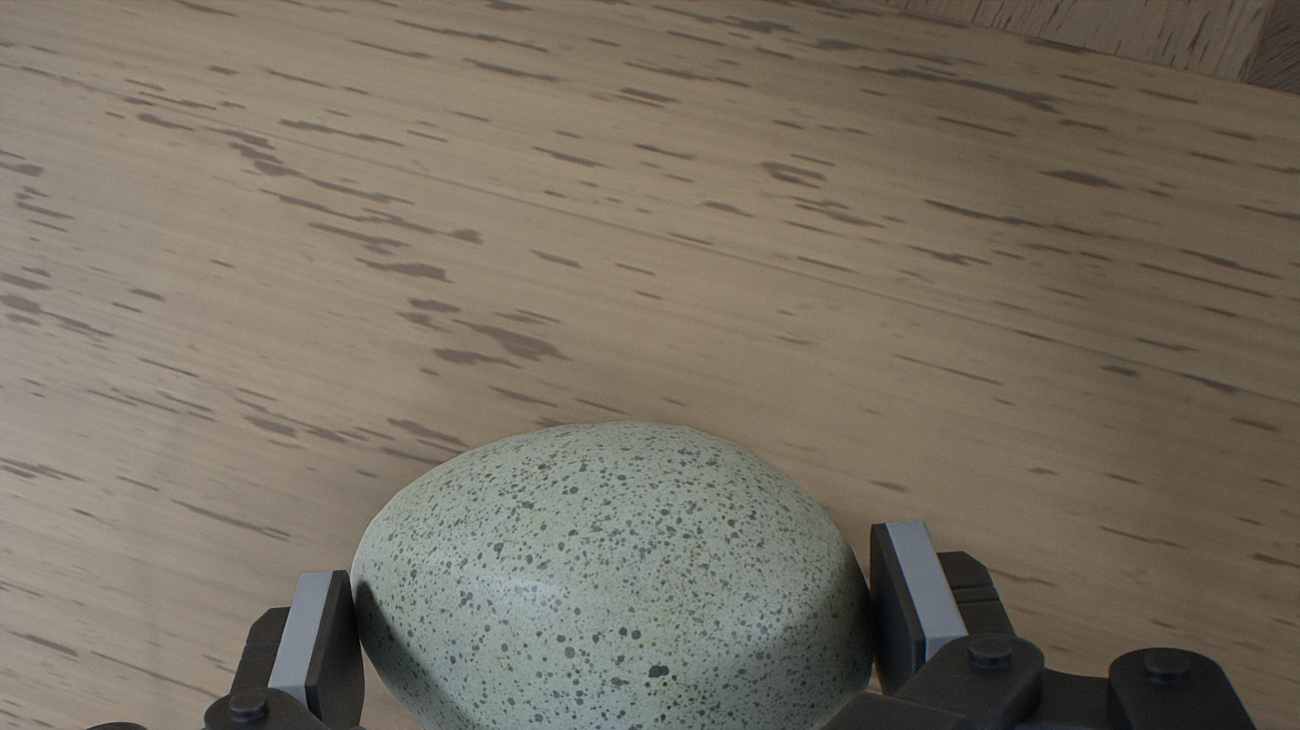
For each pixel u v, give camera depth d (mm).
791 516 241
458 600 247
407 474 303
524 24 300
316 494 307
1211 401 271
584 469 244
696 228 292
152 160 317
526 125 299
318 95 309
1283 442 268
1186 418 272
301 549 308
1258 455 269
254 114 312
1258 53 954
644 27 294
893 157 284
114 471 317
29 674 321
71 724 318
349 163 307
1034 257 278
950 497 280
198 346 314
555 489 243
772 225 288
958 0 562
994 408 279
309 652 241
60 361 320
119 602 317
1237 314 270
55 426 320
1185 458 272
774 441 288
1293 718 267
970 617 230
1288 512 268
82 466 319
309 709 236
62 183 321
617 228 295
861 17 285
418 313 303
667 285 293
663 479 240
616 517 237
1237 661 269
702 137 292
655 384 293
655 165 294
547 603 238
